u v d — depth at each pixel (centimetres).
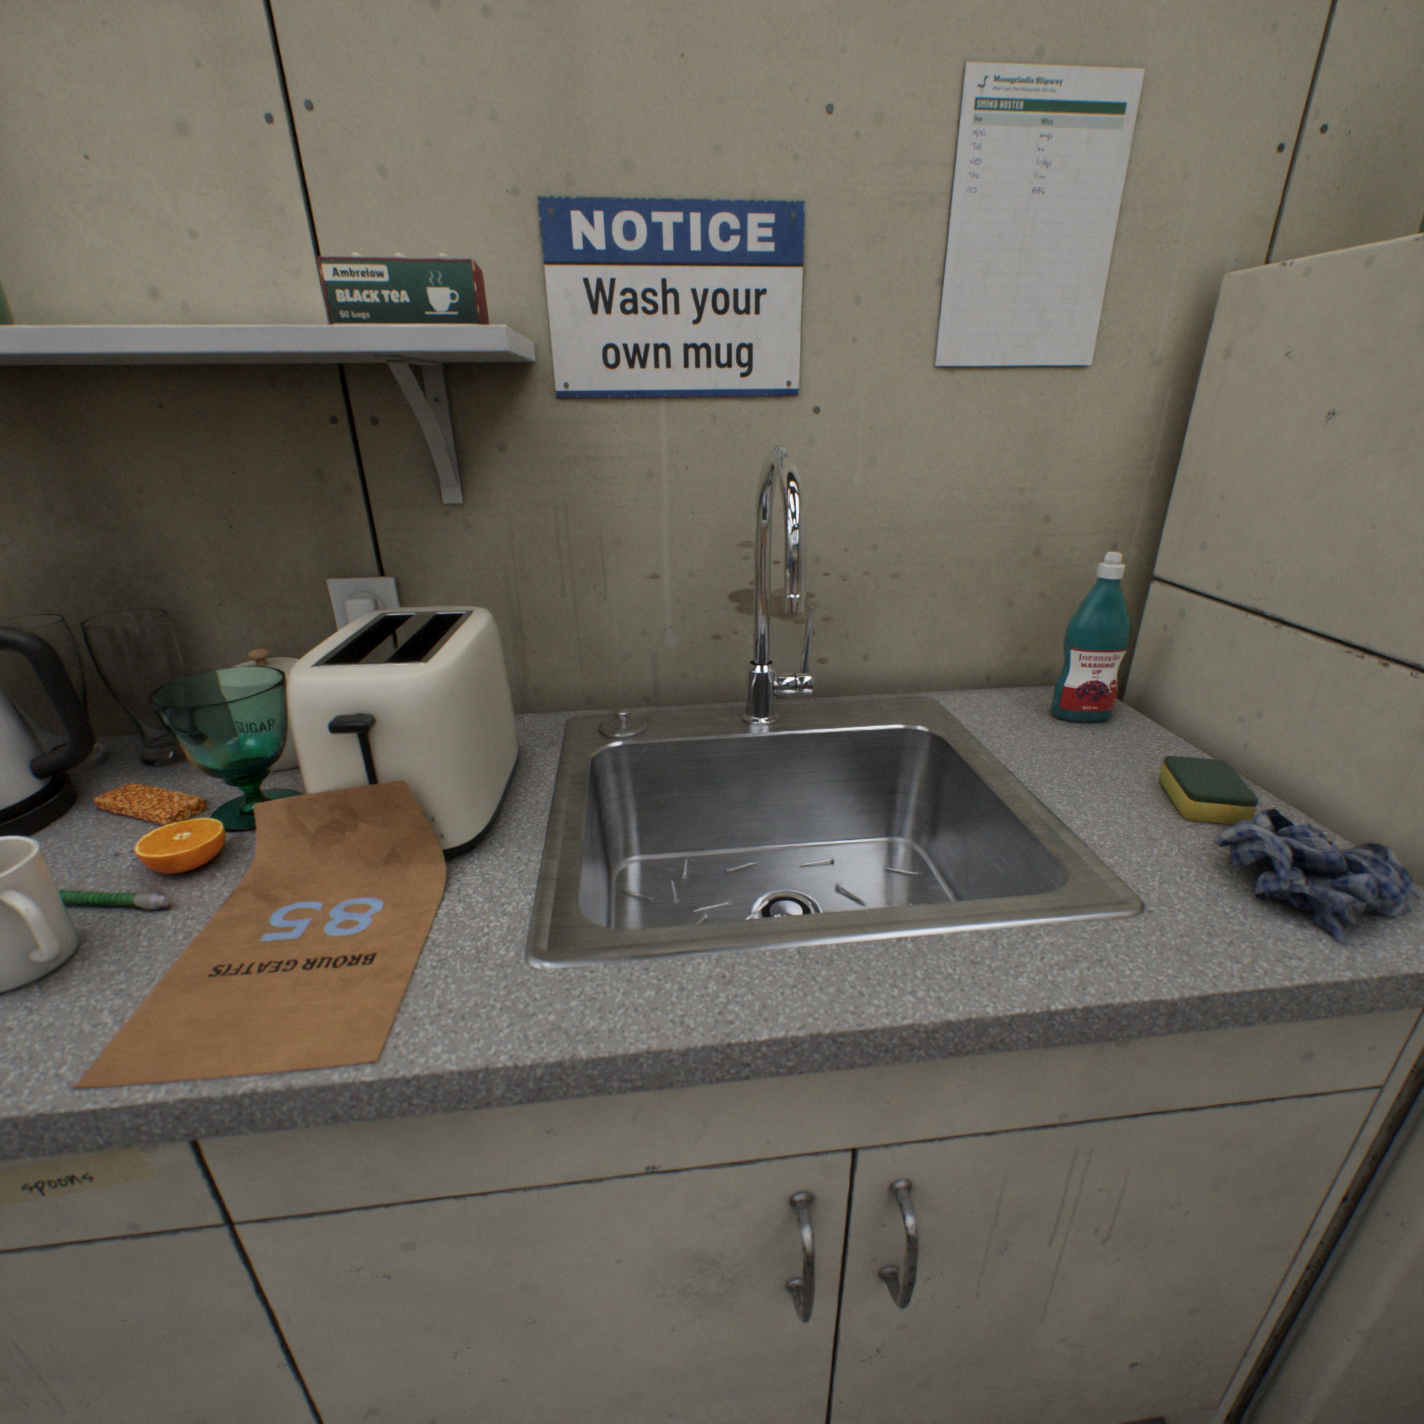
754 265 85.6
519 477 92.4
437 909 65.1
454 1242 62.9
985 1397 85.2
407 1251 62.6
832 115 80.9
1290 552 82.2
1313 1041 65.4
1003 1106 64.0
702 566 99.8
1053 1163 68.3
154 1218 57.5
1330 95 85.6
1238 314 87.2
